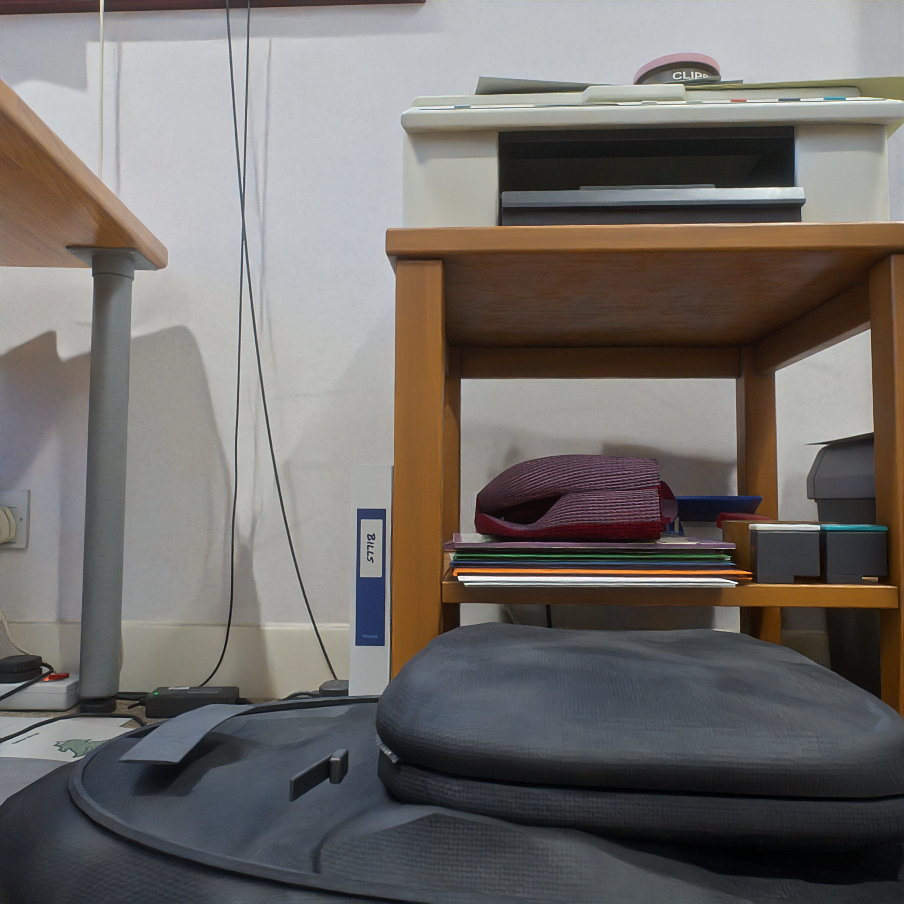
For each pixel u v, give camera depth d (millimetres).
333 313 1142
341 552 1119
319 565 1119
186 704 991
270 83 1169
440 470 639
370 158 1154
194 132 1171
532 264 669
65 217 908
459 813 279
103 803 357
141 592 1130
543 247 637
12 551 1144
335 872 276
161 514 1136
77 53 1189
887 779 271
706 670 341
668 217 673
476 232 641
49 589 1138
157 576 1130
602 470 678
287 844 296
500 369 1026
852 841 267
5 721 972
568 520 678
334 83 1164
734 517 850
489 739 287
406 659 630
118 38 1187
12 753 833
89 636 1003
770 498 984
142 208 1167
